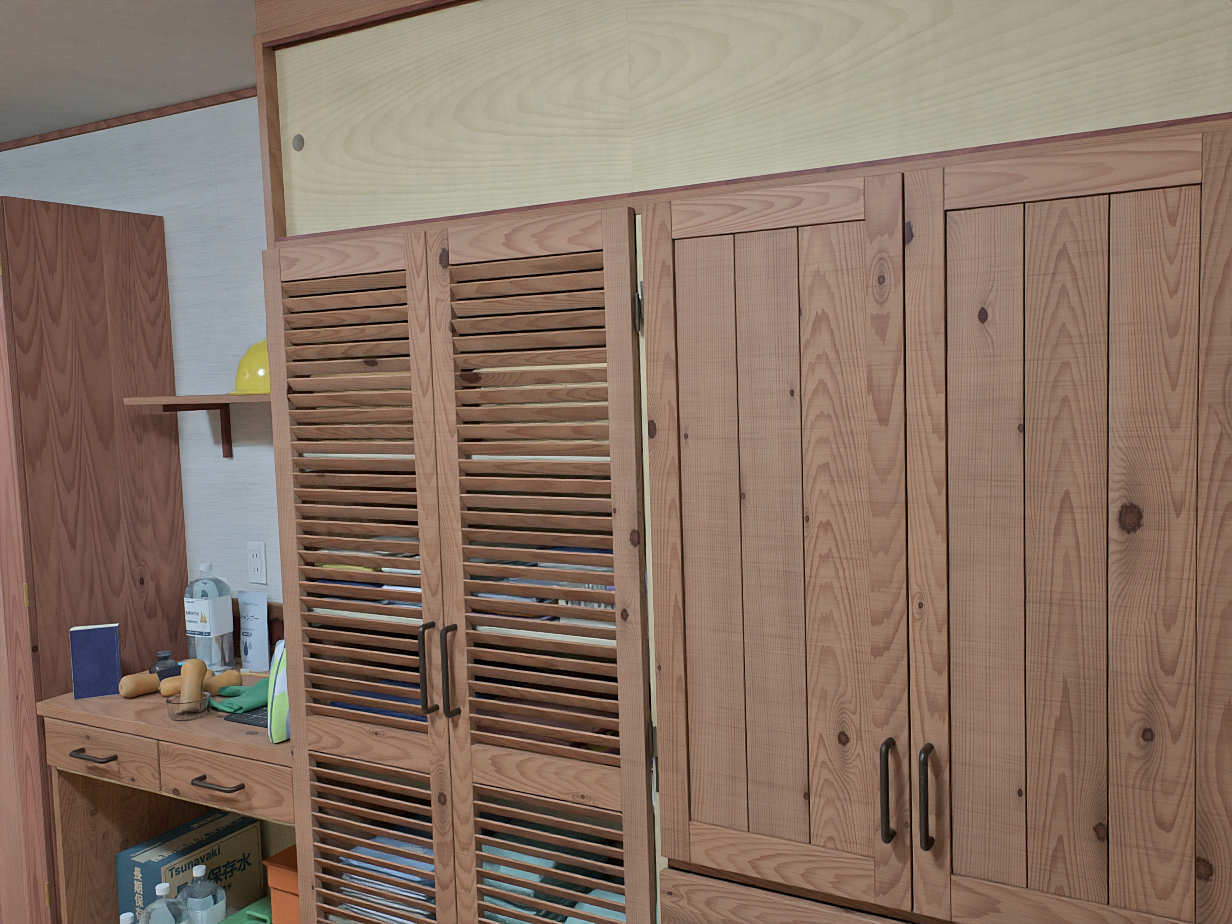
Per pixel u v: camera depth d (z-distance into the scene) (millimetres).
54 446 2900
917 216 1541
